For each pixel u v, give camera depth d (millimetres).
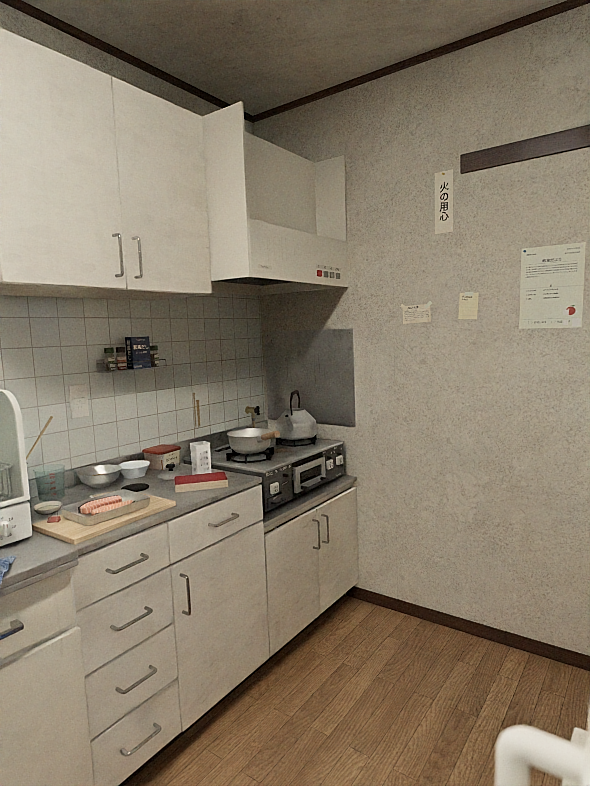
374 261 2256
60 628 1211
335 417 2466
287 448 2272
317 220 2384
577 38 1726
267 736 1672
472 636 2174
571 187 1786
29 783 1161
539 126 1822
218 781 1510
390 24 1815
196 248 1816
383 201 2199
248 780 1509
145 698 1459
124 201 1568
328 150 2325
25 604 1141
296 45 1925
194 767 1562
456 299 2065
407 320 2197
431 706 1779
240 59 2009
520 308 1926
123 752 1389
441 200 2053
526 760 229
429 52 1995
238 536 1759
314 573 2166
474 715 1731
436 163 2049
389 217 2191
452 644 2123
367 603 2468
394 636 2194
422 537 2275
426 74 2031
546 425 1923
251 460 2063
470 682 1892
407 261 2167
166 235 1705
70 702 1235
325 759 1574
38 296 1709
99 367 1906
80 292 1623
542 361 1905
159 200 1676
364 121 2207
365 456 2398
